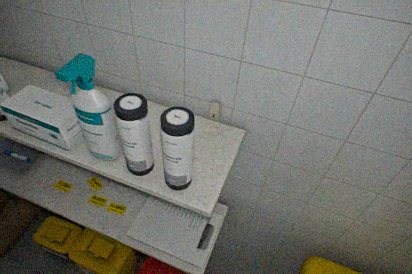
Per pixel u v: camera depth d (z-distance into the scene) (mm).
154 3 669
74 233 1713
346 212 890
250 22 610
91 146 681
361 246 974
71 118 699
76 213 1065
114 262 1487
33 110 705
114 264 1480
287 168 862
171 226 1037
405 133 641
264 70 673
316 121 711
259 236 1198
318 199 901
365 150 712
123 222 1046
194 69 751
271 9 576
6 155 1244
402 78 566
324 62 606
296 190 913
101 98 586
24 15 865
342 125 690
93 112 588
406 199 764
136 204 1100
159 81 829
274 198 985
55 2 784
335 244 1025
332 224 956
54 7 797
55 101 732
